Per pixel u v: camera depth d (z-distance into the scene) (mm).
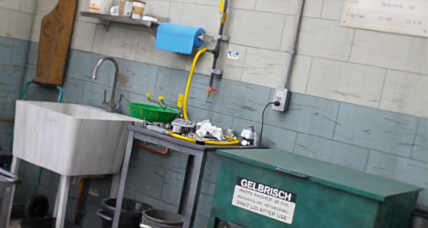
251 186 2652
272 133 3283
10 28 4367
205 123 3177
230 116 3446
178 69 3680
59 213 3428
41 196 4114
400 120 2872
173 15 3718
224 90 3477
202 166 2842
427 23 2805
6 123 4512
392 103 2898
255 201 2637
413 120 2835
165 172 3710
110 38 4029
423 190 2795
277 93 3215
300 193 2512
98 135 3500
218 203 2752
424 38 2817
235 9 3452
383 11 2934
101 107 4054
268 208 2598
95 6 3896
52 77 4205
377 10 2952
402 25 2876
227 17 3483
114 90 3906
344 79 3049
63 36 4195
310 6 3174
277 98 3218
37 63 4360
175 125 3083
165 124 3553
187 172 3572
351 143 3015
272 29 3305
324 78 3114
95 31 4116
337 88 3069
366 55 2984
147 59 3830
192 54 3621
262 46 3339
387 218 2423
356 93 3008
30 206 4051
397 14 2892
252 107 3363
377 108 2942
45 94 4399
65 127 3377
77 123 3350
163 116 3367
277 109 3215
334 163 3064
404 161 2853
